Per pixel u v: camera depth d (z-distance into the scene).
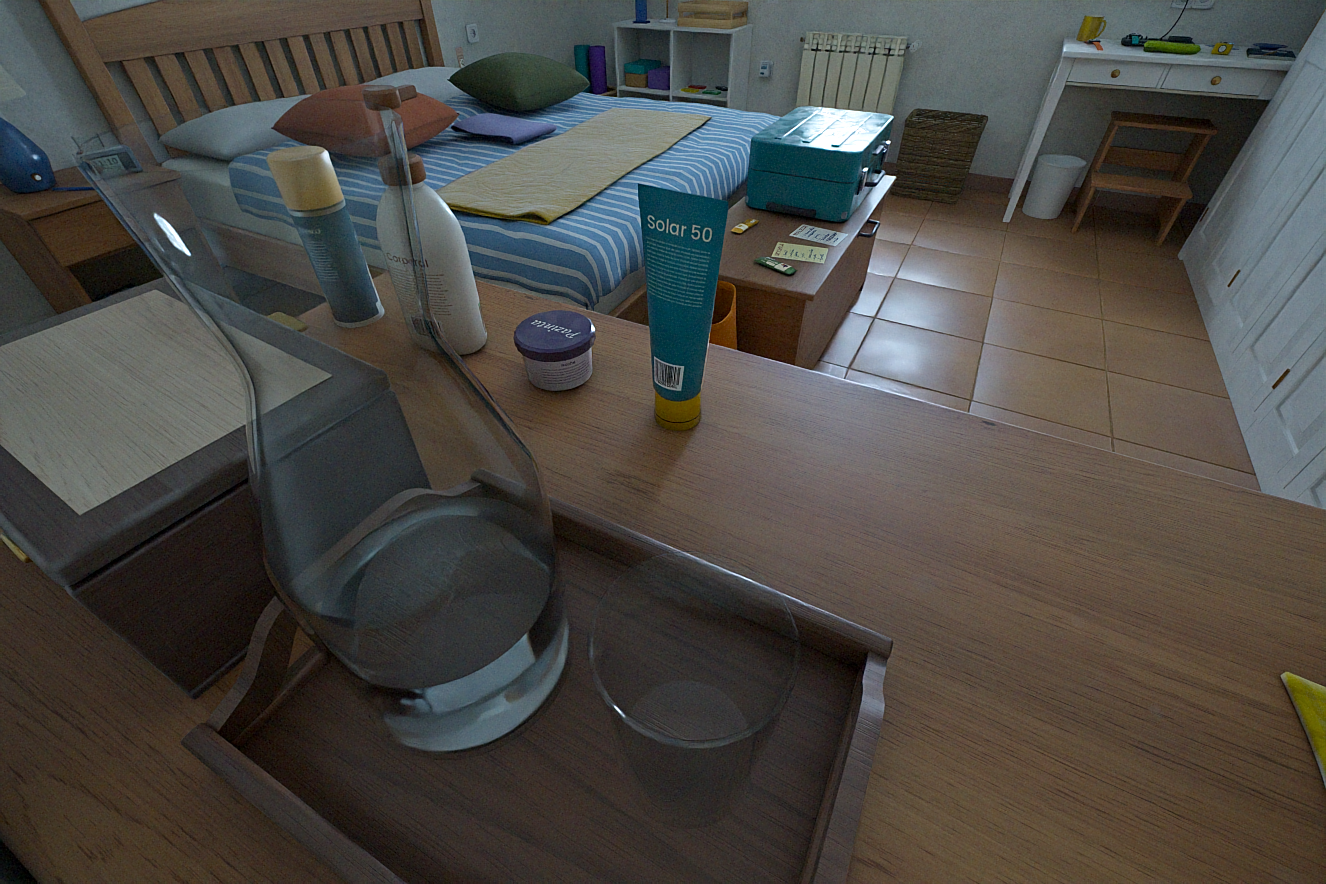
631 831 0.240
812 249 1.689
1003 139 3.245
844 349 2.138
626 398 0.471
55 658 0.304
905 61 3.246
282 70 2.426
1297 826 0.245
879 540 0.360
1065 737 0.272
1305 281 1.697
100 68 1.933
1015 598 0.329
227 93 2.318
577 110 2.502
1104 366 2.049
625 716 0.275
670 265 0.369
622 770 0.257
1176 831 0.244
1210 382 1.973
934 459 0.415
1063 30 2.878
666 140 2.054
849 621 0.288
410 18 2.844
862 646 0.279
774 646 0.301
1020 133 3.194
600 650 0.300
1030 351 2.123
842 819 0.198
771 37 3.482
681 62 3.637
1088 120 3.030
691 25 3.392
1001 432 0.437
